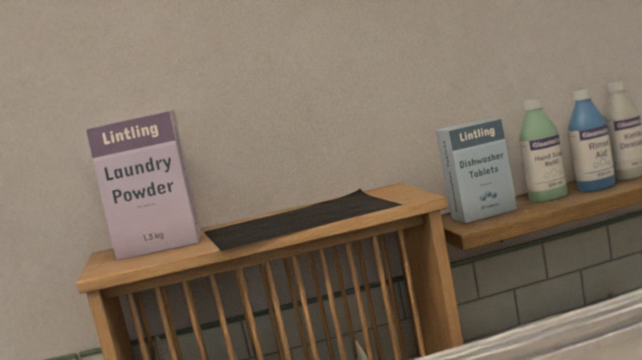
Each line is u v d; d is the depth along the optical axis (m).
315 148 1.478
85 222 1.410
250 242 1.202
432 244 1.282
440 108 1.518
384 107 1.497
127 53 1.400
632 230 1.609
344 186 1.495
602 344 0.709
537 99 1.428
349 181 1.496
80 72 1.387
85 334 1.425
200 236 1.337
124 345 1.326
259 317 1.474
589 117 1.419
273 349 1.484
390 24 1.486
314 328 1.496
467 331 1.555
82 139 1.397
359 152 1.495
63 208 1.400
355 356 1.452
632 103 1.466
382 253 1.519
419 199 1.277
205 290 1.461
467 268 1.544
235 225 1.385
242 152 1.454
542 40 1.547
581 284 1.597
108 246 1.421
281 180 1.471
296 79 1.461
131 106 1.409
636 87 1.596
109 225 1.269
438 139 1.435
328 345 1.440
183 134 1.431
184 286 1.242
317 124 1.476
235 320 1.463
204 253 1.194
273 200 1.471
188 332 1.454
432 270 1.314
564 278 1.587
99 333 1.182
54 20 1.370
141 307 1.370
